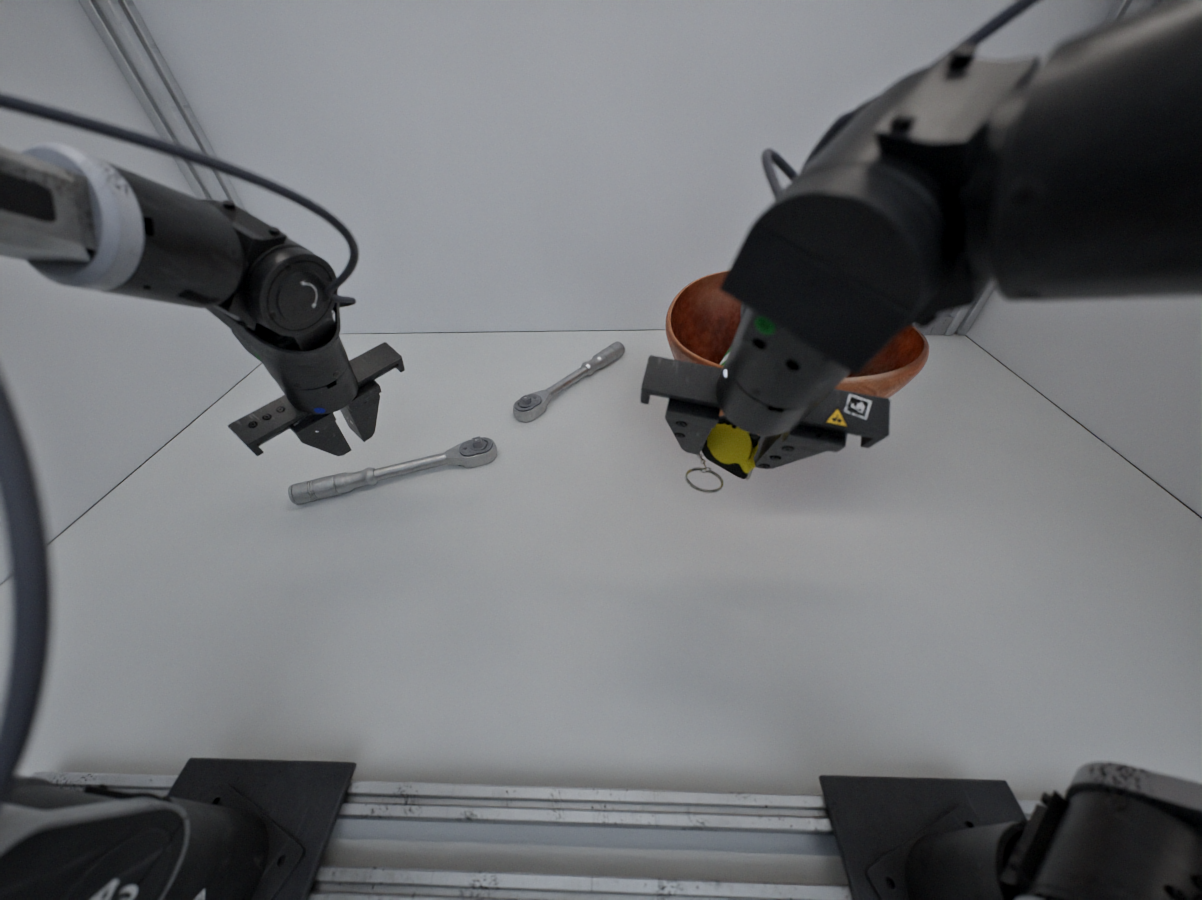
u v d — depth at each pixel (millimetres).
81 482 528
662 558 459
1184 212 77
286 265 250
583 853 289
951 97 108
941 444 581
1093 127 82
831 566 447
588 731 342
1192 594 413
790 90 595
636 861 286
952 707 347
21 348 475
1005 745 327
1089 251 90
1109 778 186
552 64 583
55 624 423
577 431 623
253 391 726
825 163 119
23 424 476
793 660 378
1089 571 434
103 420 551
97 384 544
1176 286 88
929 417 624
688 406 271
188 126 630
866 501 510
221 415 677
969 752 325
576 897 262
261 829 275
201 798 296
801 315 137
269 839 276
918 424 613
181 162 641
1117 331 559
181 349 650
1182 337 495
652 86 596
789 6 539
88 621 424
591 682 369
